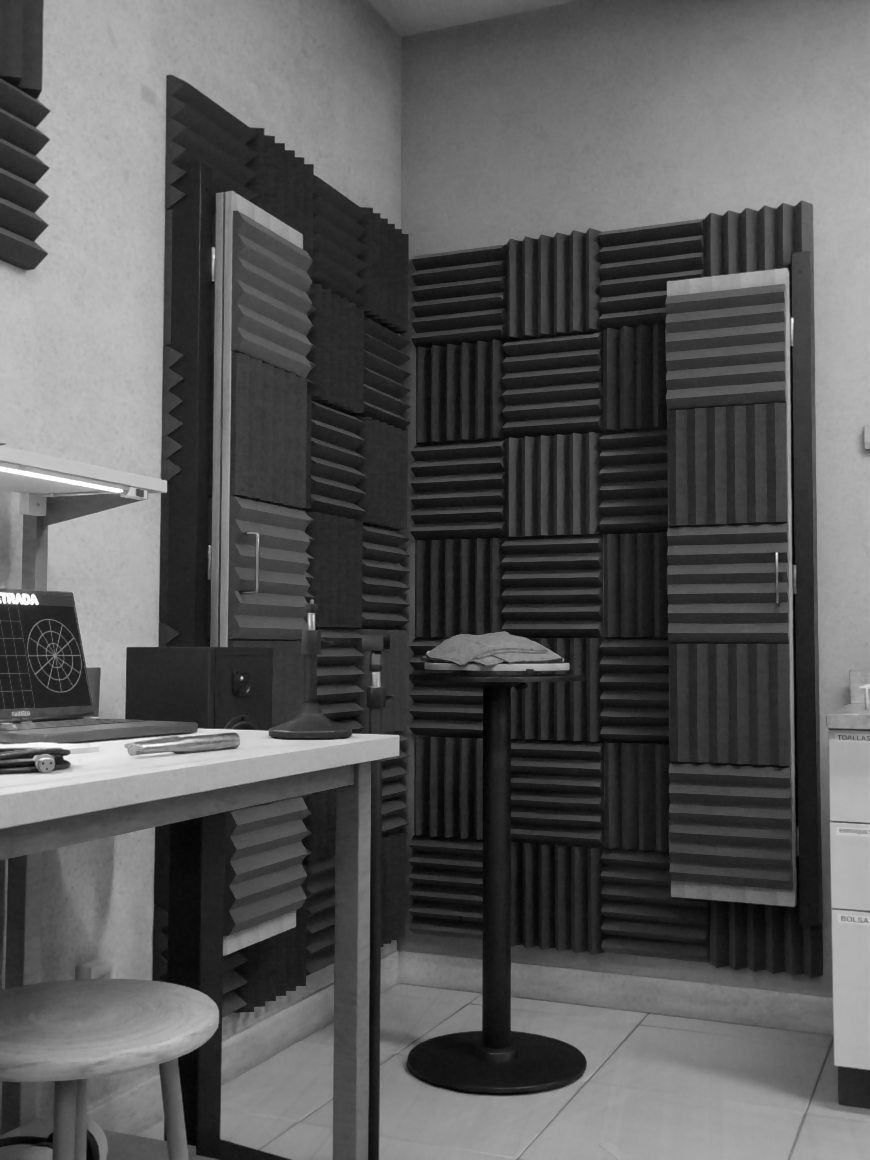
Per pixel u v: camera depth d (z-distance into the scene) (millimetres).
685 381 3168
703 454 3147
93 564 2363
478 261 3549
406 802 3566
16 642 1918
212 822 2221
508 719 2872
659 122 3384
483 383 3506
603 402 3388
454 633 3507
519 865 3404
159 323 2570
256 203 2859
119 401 2444
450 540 3513
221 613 2553
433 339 3567
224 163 2749
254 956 2766
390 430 3478
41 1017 1412
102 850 2373
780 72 3266
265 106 2975
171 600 2544
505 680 2697
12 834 1201
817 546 3167
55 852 2253
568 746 3355
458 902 3464
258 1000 2801
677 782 3133
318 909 3040
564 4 3508
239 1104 2601
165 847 2518
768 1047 2988
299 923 2978
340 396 3222
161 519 2559
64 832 1269
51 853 2243
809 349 3120
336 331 3189
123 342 2459
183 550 2539
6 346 2162
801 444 3115
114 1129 2374
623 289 3368
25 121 2195
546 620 3419
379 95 3553
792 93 3251
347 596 3236
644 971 3279
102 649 2383
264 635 2646
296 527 2784
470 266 3537
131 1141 1992
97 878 2358
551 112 3506
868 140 3172
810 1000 3106
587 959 3339
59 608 2015
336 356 3186
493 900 2838
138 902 2471
